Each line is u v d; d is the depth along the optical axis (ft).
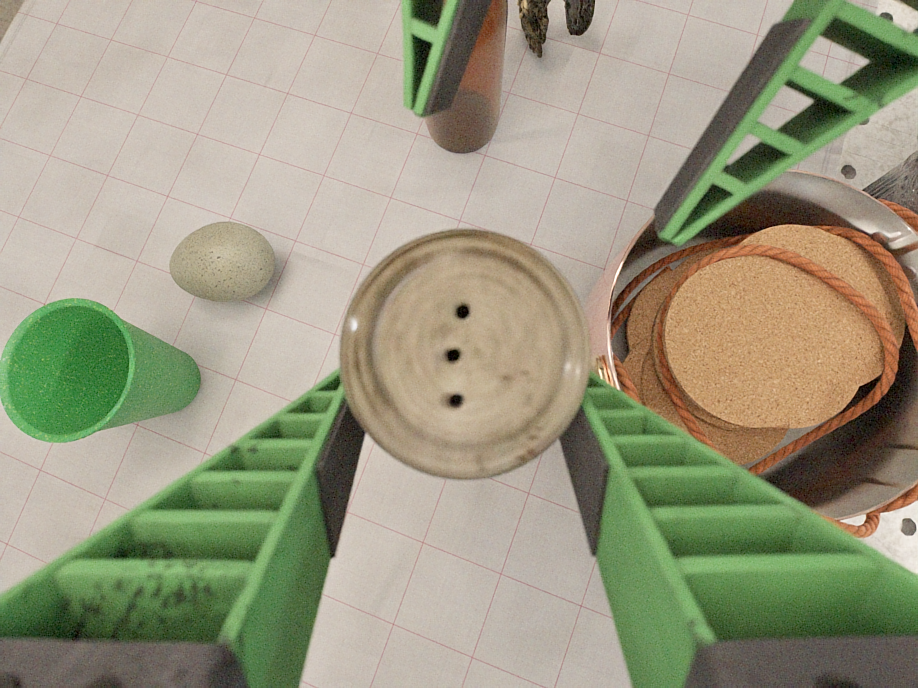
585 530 0.293
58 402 1.013
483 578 1.152
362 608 1.154
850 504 0.872
